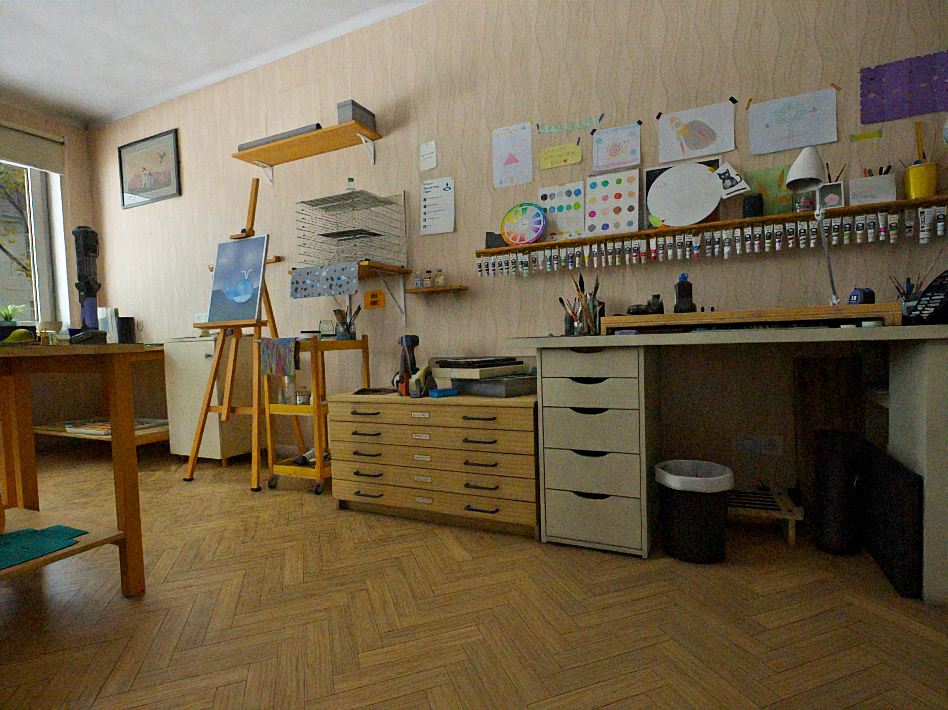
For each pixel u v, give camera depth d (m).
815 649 1.132
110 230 3.992
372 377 2.952
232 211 3.381
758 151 2.031
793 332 1.372
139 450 3.617
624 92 2.252
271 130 3.186
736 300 2.106
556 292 2.440
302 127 2.792
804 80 1.960
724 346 2.135
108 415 4.014
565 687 1.036
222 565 1.669
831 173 1.940
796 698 0.984
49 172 3.929
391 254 2.796
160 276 3.753
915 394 1.351
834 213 1.862
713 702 0.981
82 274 1.454
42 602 1.462
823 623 1.230
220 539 1.895
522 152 2.472
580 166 2.355
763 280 2.059
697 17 2.108
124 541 1.474
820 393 1.966
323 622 1.308
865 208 1.814
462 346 2.681
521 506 1.785
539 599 1.386
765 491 1.918
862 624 1.220
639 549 1.621
